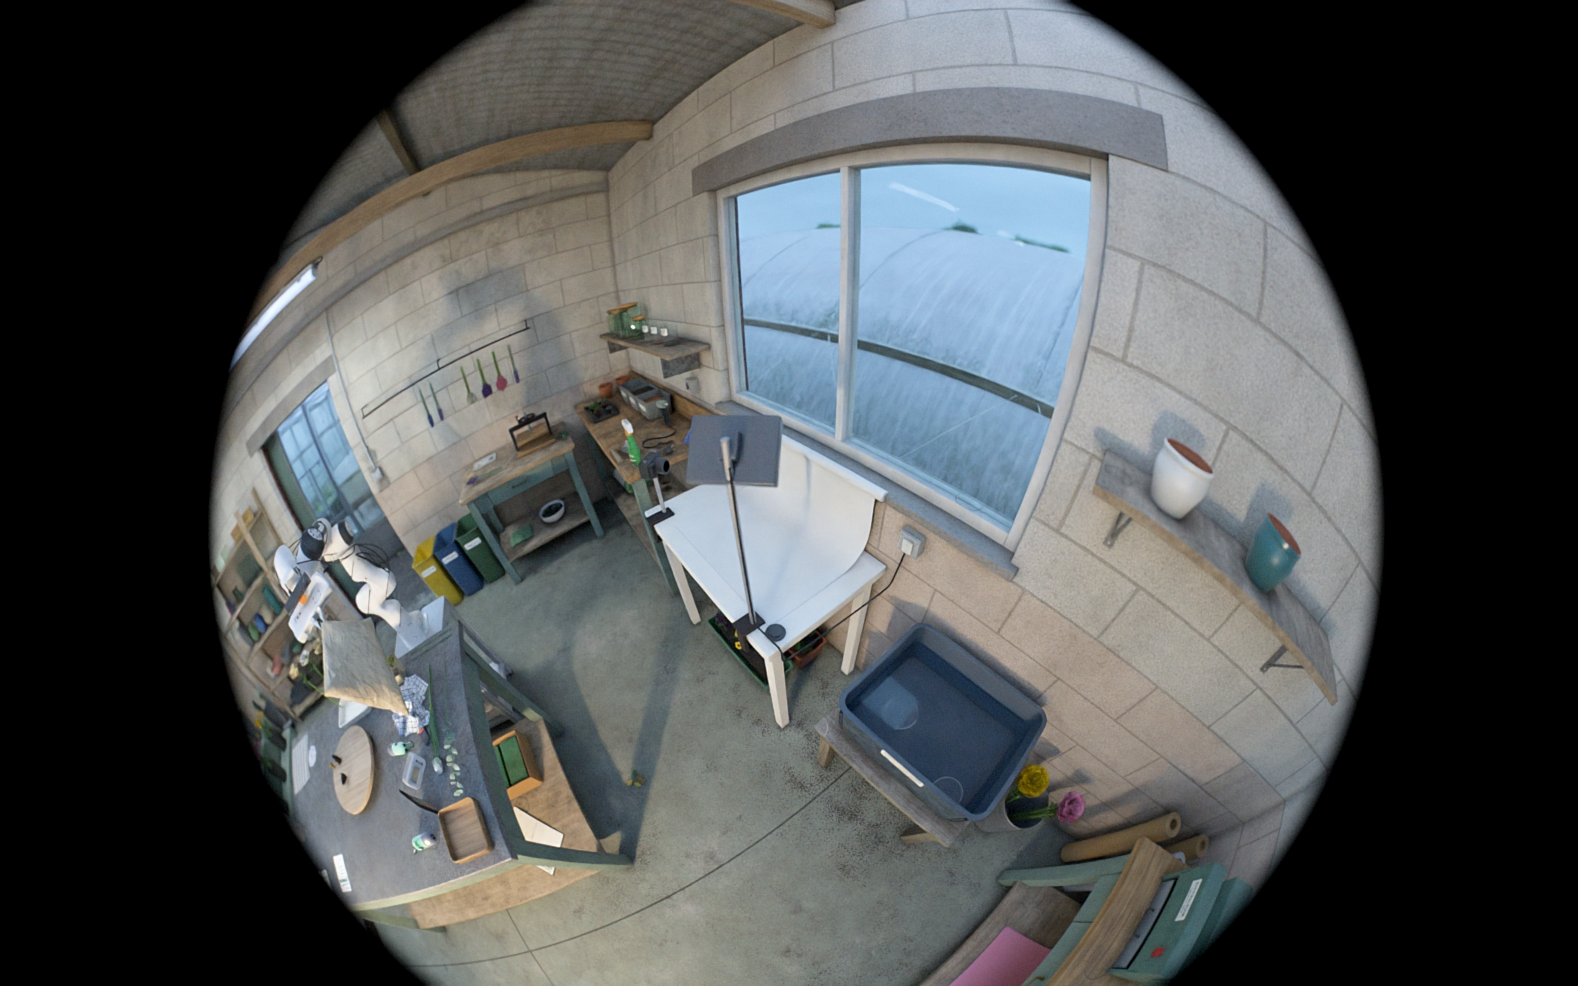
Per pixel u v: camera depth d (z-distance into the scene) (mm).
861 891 966
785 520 1466
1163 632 537
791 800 1308
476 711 785
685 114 815
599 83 508
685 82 644
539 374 2090
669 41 356
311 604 290
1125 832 619
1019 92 234
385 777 405
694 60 501
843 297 941
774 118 637
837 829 1198
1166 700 544
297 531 805
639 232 1551
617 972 546
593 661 1811
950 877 959
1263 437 236
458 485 1967
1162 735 557
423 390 1463
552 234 1569
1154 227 249
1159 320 345
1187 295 270
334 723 410
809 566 1289
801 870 1056
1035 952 457
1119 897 273
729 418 760
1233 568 288
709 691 1723
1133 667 627
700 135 852
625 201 1506
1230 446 310
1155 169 164
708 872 1031
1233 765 308
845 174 684
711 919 856
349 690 328
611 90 590
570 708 1573
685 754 1459
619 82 548
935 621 1207
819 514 1395
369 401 1136
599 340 2284
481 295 1466
